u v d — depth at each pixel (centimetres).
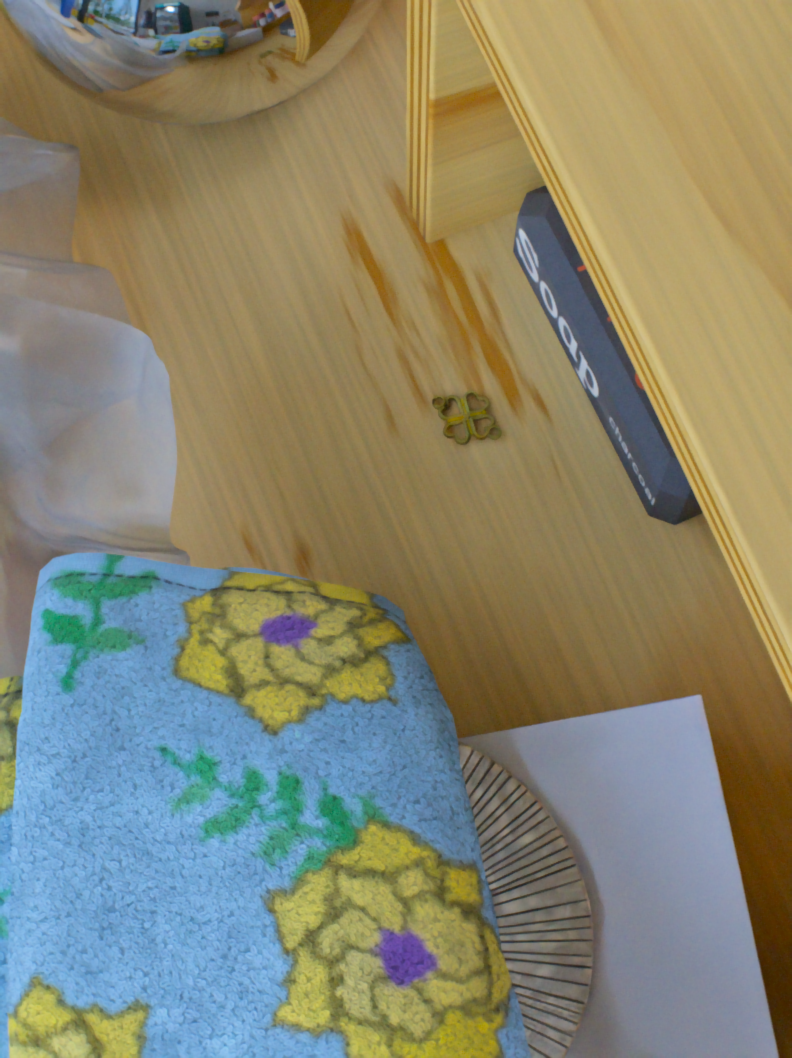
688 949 44.3
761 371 34.1
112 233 53.5
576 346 50.5
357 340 52.6
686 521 51.1
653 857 44.9
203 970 41.3
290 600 46.3
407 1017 40.7
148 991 41.3
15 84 54.9
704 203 35.0
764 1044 43.7
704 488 34.1
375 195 53.8
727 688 49.8
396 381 52.2
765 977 47.7
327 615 46.0
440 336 52.6
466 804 43.7
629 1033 43.7
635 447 49.0
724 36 36.0
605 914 44.5
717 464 33.6
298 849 42.0
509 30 36.1
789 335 34.3
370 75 54.9
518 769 45.5
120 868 42.0
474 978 41.5
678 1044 43.7
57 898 41.8
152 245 53.4
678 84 35.7
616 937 44.4
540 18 36.2
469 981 41.4
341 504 51.2
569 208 35.7
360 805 42.6
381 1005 40.7
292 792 42.5
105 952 41.5
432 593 50.6
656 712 45.9
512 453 51.6
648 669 50.0
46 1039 41.1
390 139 54.3
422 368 52.3
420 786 43.1
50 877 41.9
